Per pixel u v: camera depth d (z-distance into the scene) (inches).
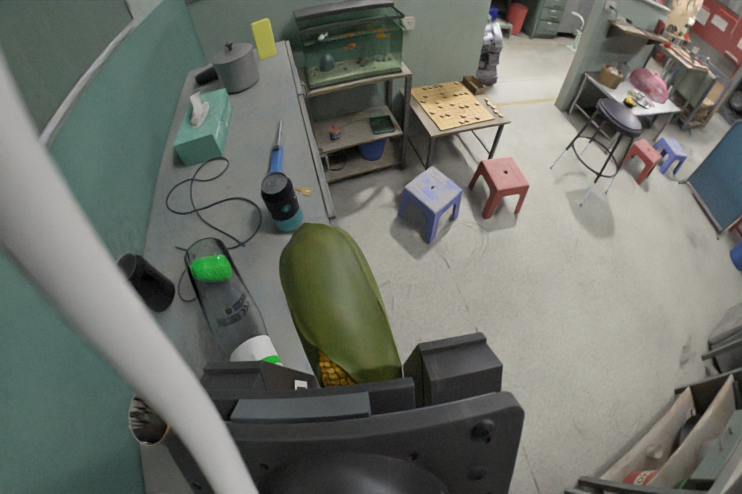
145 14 24.49
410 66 66.30
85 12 13.59
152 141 25.60
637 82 79.42
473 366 3.34
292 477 2.23
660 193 73.19
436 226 62.96
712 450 18.11
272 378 4.12
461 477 2.57
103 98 17.34
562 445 42.34
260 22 32.05
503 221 68.78
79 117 14.38
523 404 47.44
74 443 8.78
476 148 82.30
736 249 55.81
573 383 48.19
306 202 22.35
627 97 69.13
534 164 78.91
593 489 36.64
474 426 2.42
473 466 2.54
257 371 3.74
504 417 2.43
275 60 35.73
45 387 8.36
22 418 6.38
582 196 72.51
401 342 55.29
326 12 45.21
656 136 85.79
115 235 17.64
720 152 56.30
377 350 6.23
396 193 74.06
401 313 58.29
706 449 22.24
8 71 7.40
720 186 59.17
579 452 41.03
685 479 20.35
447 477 2.56
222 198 23.02
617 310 54.93
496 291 59.67
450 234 67.36
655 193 73.17
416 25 57.56
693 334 48.60
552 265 62.05
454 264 63.40
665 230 65.50
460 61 68.38
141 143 23.32
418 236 67.37
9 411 5.84
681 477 22.56
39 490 5.55
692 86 80.55
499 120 63.15
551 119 90.99
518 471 41.13
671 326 50.83
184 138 23.52
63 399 9.23
